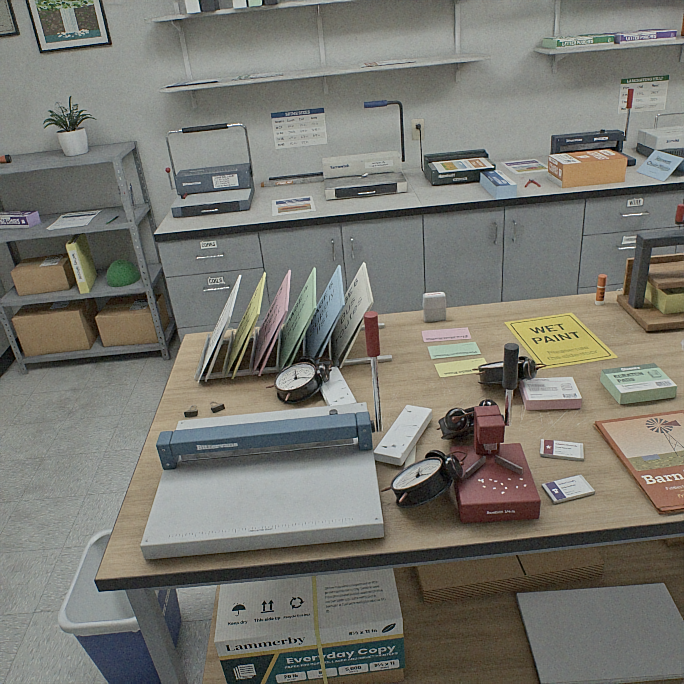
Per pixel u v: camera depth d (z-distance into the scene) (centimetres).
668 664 157.2
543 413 147.8
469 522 118.8
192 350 191.5
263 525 117.9
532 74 342.3
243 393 167.5
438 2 323.4
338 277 180.9
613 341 173.6
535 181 318.7
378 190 318.6
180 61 331.4
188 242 302.3
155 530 119.2
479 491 119.3
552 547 116.3
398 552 115.0
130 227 334.1
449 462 120.2
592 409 147.3
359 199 317.8
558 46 313.4
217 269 309.5
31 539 250.9
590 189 298.9
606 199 301.1
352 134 353.7
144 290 352.2
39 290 357.3
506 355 117.1
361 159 330.5
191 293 315.0
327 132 352.6
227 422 148.6
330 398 157.6
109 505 265.1
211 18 322.3
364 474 128.1
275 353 185.1
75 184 359.8
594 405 148.6
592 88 347.0
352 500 121.7
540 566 183.2
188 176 327.2
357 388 164.6
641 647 162.1
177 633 204.0
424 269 315.6
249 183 330.4
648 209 304.3
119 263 359.1
